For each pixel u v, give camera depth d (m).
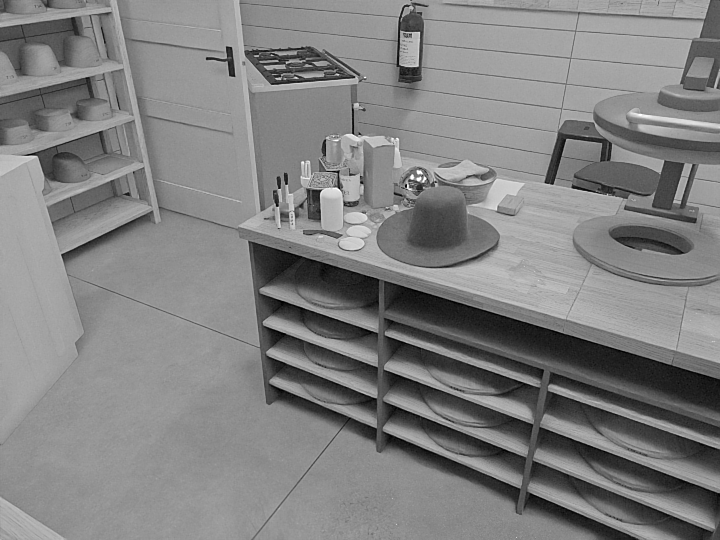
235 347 2.681
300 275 2.110
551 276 1.675
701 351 1.391
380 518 1.927
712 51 1.716
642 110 1.556
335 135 2.112
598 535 1.881
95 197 3.703
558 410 1.785
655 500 1.684
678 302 1.565
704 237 1.795
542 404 1.694
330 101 3.388
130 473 2.083
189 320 2.858
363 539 1.864
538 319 1.539
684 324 1.482
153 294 3.052
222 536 1.873
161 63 3.374
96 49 3.186
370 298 2.000
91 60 3.158
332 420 2.296
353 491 2.016
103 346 2.688
